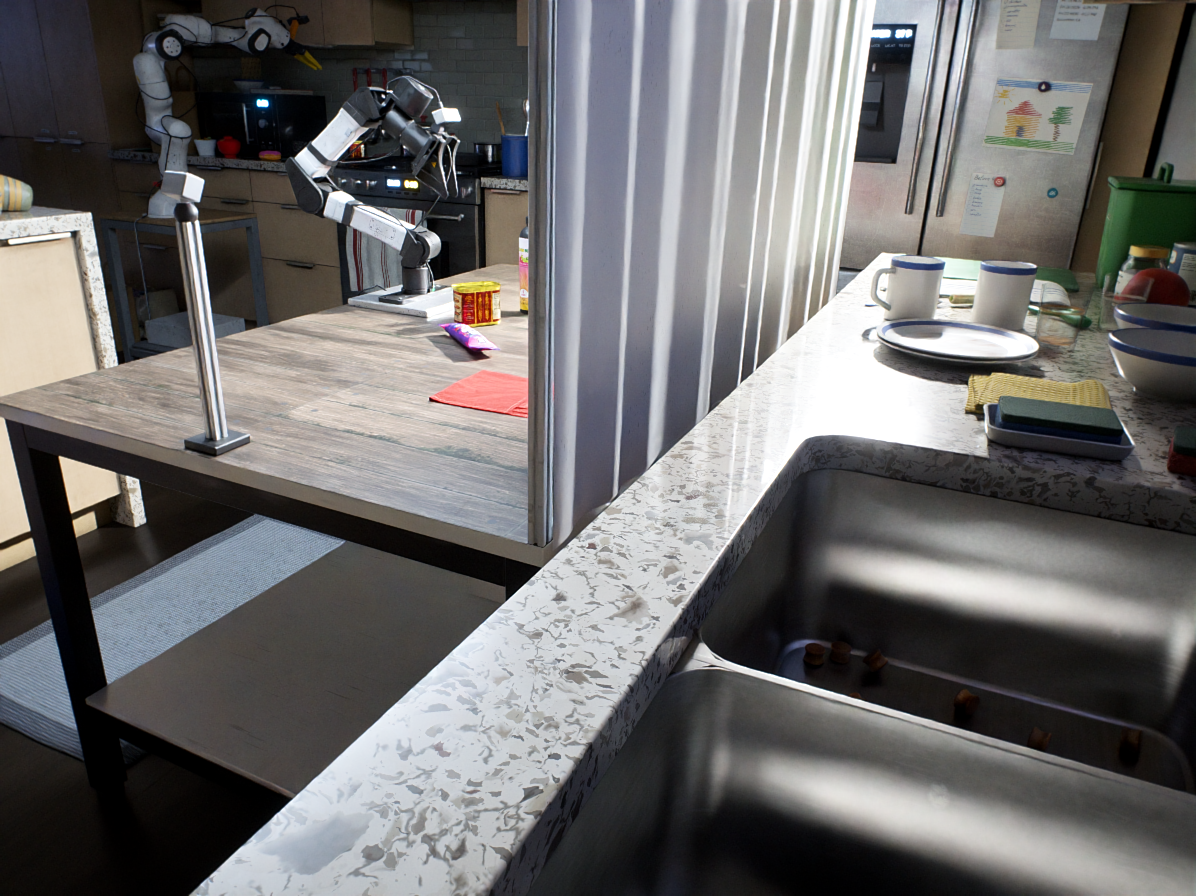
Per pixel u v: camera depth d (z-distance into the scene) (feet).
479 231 12.347
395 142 14.848
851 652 3.196
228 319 13.036
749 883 2.076
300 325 5.931
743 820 2.030
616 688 1.645
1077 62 8.436
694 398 4.219
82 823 5.113
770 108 4.502
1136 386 3.464
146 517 8.767
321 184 6.487
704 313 4.106
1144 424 3.159
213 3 14.221
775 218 5.003
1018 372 3.746
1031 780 1.709
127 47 14.913
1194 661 2.700
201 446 3.797
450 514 3.320
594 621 1.855
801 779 1.931
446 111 6.051
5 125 15.920
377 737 1.500
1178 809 1.607
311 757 4.588
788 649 3.202
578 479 3.228
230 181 14.095
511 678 1.664
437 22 13.809
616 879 1.792
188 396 4.498
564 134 2.605
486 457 3.857
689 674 1.925
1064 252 9.002
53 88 15.102
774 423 3.049
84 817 5.155
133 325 14.374
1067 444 2.813
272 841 1.286
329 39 13.525
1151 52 8.600
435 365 5.148
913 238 9.567
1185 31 8.781
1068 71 8.489
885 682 3.039
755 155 4.354
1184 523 2.622
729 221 4.262
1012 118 8.810
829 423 3.066
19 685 6.242
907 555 3.017
